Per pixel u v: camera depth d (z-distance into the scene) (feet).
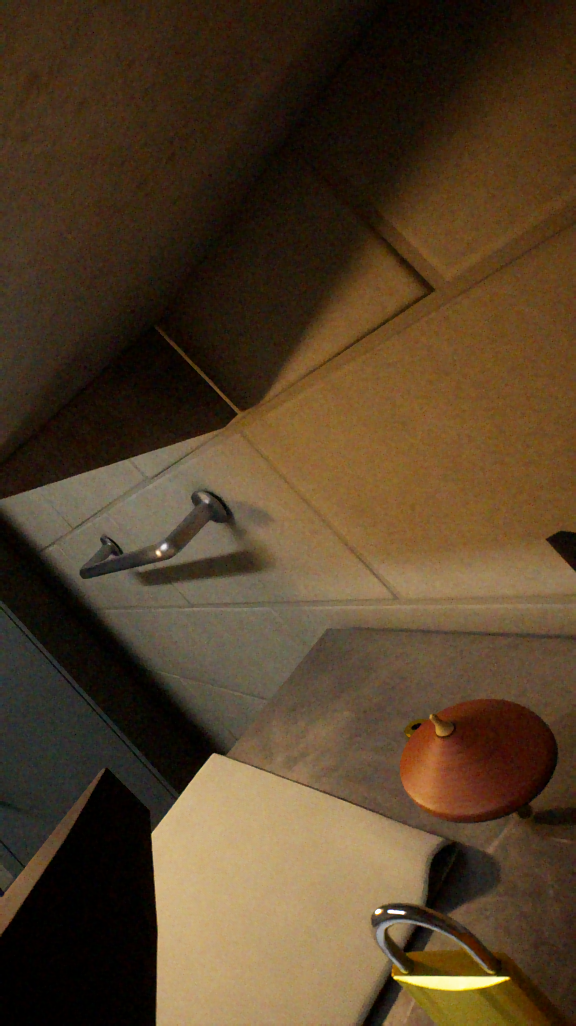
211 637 3.176
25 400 1.033
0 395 0.851
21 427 1.245
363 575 1.716
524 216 0.822
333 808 1.336
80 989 0.225
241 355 1.458
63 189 0.453
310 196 1.039
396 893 1.056
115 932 0.245
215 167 0.754
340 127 0.925
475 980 0.760
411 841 1.085
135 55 0.374
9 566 6.092
